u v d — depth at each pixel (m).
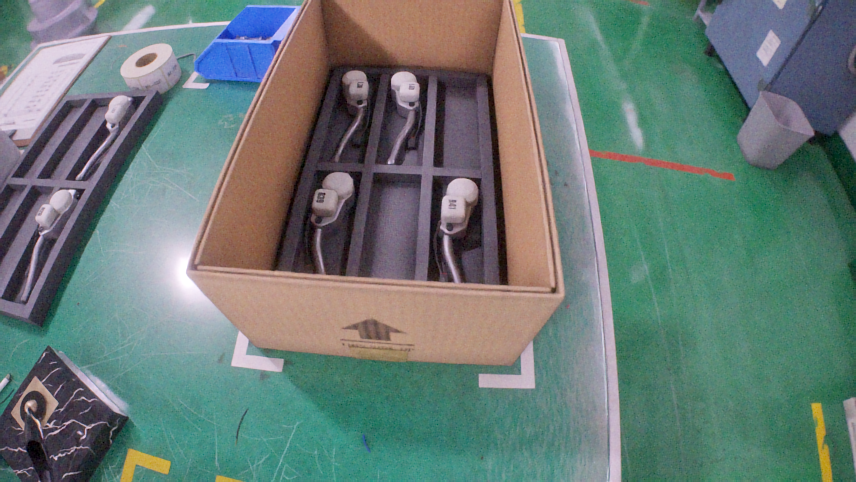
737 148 1.687
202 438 0.330
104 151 0.491
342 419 0.346
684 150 1.653
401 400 0.356
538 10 2.230
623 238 1.403
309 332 0.322
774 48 1.464
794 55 1.364
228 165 0.297
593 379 0.366
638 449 1.034
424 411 0.351
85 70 0.630
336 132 0.505
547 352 0.380
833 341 1.177
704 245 1.394
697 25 2.323
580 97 1.801
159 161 0.500
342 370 0.369
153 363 0.363
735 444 1.019
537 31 2.095
